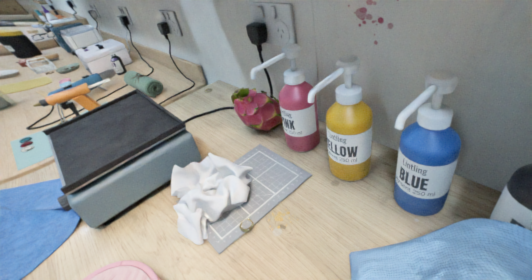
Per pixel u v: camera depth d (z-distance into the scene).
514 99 0.300
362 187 0.403
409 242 0.282
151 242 0.393
